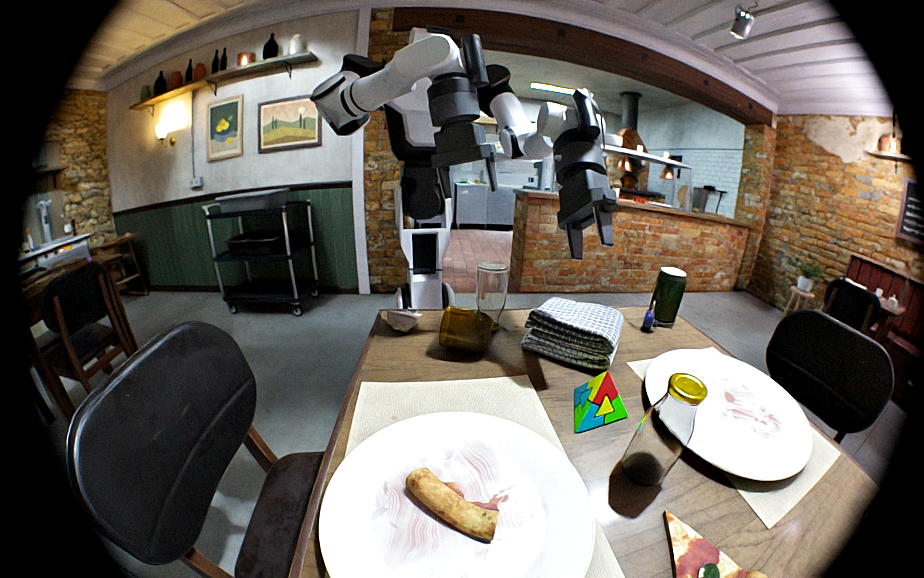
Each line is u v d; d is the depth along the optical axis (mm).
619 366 491
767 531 158
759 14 967
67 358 526
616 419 365
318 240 2367
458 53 404
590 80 3971
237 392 443
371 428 345
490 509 239
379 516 226
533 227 2557
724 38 1489
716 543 171
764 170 2509
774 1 770
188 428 307
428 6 1734
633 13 1635
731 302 2735
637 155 2502
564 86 4499
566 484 260
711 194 3685
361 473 264
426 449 313
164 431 258
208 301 2193
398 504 242
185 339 352
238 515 657
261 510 400
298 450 1004
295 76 1829
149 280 2229
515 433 330
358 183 2229
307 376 1466
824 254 1890
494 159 479
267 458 510
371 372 456
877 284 1177
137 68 1346
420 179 830
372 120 2080
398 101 680
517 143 692
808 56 1055
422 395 415
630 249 2730
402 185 961
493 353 529
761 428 293
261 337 1767
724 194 3417
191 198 2026
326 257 2431
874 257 1252
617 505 243
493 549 203
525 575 177
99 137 1431
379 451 295
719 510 206
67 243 1083
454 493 245
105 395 178
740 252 2912
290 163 2102
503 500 254
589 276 2800
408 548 199
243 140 1952
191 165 1926
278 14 1546
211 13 1240
